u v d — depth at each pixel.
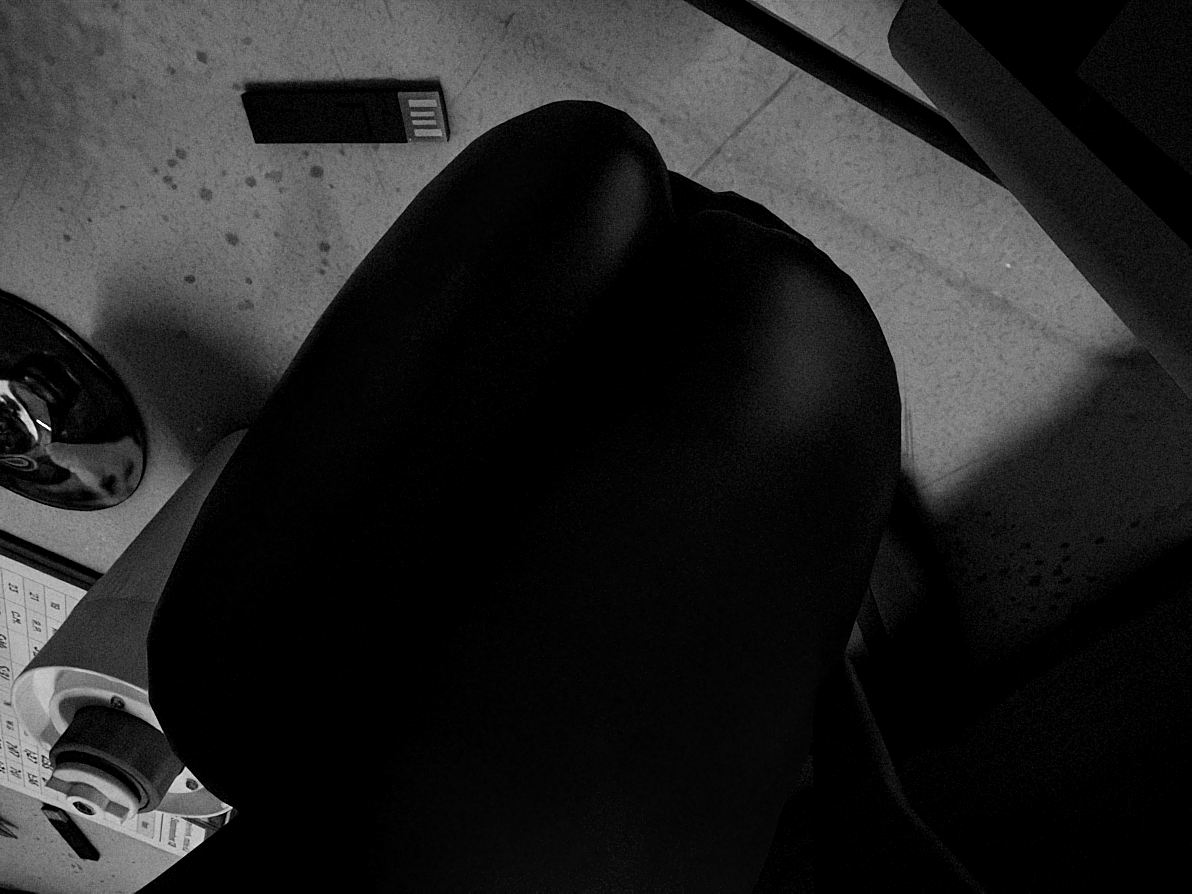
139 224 0.264
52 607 0.385
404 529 0.083
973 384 0.238
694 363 0.081
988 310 0.225
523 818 0.077
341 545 0.083
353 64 0.222
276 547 0.084
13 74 0.243
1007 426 0.243
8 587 0.383
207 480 0.280
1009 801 0.316
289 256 0.259
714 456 0.079
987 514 0.261
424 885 0.078
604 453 0.079
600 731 0.077
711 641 0.079
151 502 0.339
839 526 0.086
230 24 0.222
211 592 0.088
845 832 0.066
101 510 0.349
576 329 0.087
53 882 0.600
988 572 0.275
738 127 0.211
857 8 0.191
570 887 0.077
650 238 0.091
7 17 0.233
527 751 0.077
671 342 0.081
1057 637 0.280
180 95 0.236
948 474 0.257
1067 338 0.226
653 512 0.078
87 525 0.356
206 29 0.224
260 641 0.085
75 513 0.353
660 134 0.216
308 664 0.084
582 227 0.087
